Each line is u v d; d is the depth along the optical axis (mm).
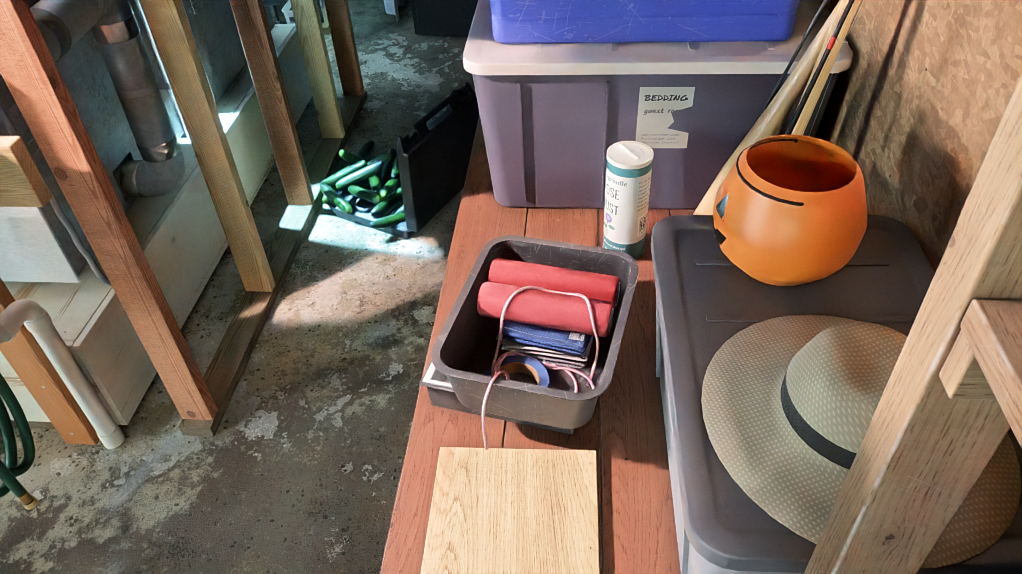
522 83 1554
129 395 2047
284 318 2377
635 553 1134
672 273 1116
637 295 1554
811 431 839
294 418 2076
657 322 1259
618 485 1222
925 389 446
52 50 1557
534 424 1311
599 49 1546
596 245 1682
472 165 1948
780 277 1024
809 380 840
